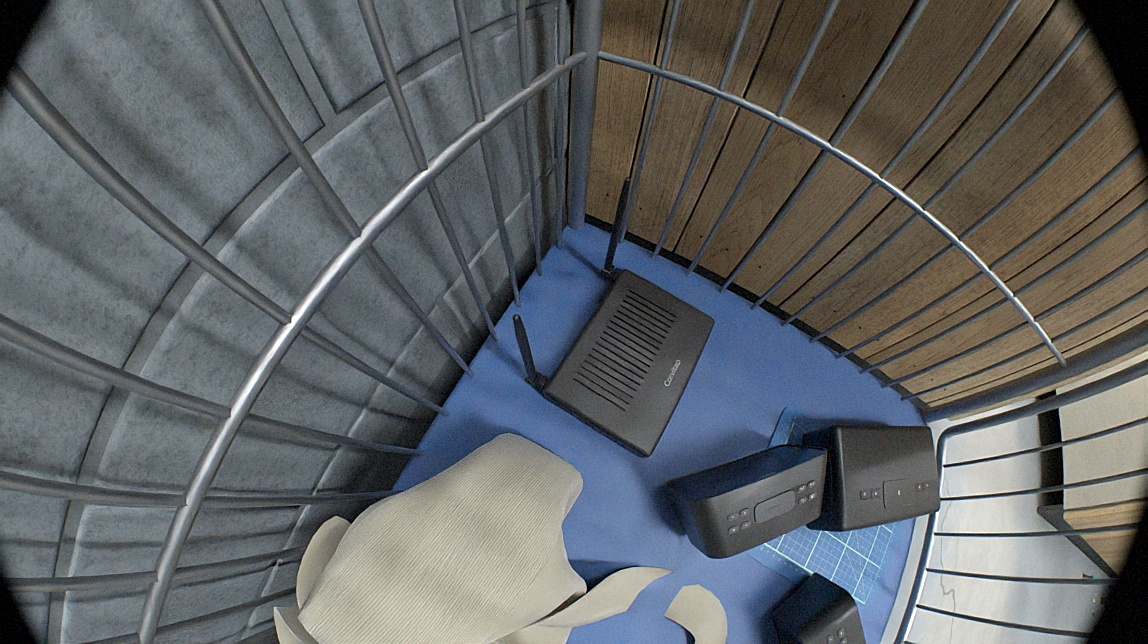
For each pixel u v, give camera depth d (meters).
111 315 0.065
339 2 0.095
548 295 0.387
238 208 0.113
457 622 0.134
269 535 0.199
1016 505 0.349
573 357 0.321
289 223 0.143
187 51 0.053
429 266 0.288
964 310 0.243
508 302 0.515
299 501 0.151
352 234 0.126
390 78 0.100
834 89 0.192
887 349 0.378
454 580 0.149
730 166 0.325
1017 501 0.352
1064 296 0.119
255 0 0.063
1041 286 0.141
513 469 0.214
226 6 0.055
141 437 0.086
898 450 0.245
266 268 0.140
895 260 0.275
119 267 0.064
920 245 0.240
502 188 0.336
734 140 0.296
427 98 0.185
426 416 0.423
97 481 0.060
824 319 0.420
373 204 0.194
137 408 0.083
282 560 0.221
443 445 0.315
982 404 0.222
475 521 0.172
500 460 0.219
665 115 0.314
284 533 0.218
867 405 0.332
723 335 0.370
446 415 0.322
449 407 0.331
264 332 0.154
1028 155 0.095
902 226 0.186
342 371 0.235
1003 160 0.118
